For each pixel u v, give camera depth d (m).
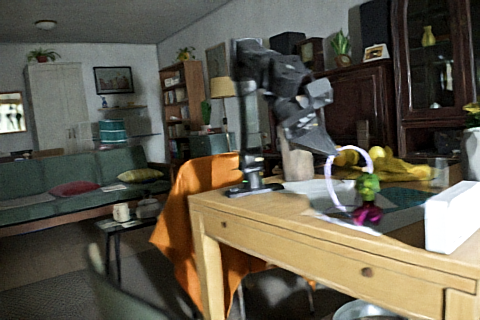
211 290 1.193
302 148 0.757
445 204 0.523
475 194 0.600
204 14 5.095
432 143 2.789
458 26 2.119
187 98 5.397
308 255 0.772
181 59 5.422
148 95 6.549
